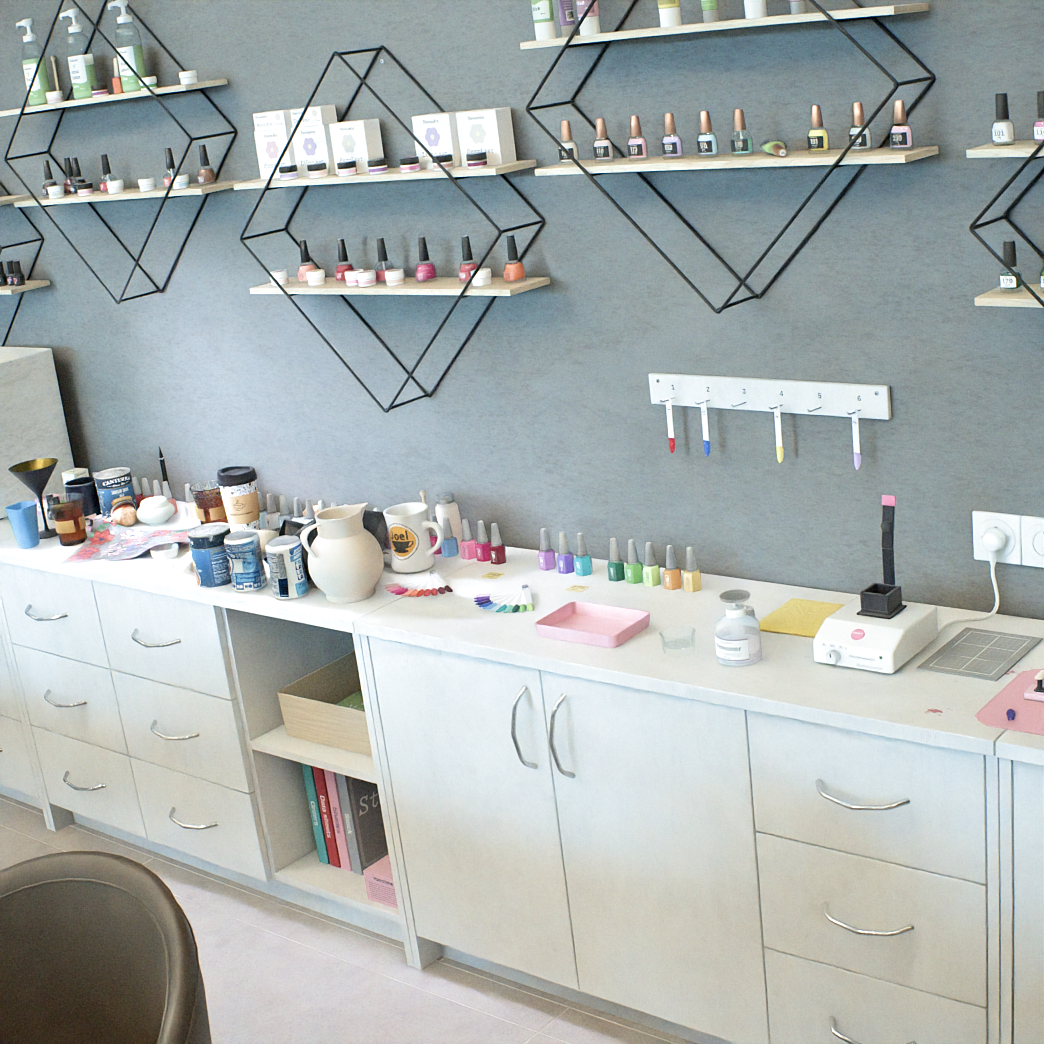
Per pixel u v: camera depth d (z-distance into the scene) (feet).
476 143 9.778
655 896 9.000
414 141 10.361
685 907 8.881
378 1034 9.907
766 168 8.829
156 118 11.867
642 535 10.188
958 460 8.646
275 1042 9.935
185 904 11.743
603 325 9.872
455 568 10.571
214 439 12.577
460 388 10.776
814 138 8.297
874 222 8.522
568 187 9.712
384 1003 10.232
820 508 9.298
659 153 9.233
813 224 8.756
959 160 8.108
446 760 9.750
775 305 9.068
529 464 10.600
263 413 12.114
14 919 6.722
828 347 8.938
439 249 10.513
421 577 10.476
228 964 10.882
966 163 8.090
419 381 10.993
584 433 10.229
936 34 7.967
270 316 11.735
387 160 10.557
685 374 9.603
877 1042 8.309
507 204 10.045
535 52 9.550
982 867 7.573
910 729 7.551
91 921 6.636
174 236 12.143
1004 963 7.655
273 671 11.185
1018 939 7.563
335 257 11.133
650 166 8.805
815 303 8.903
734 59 8.736
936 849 7.710
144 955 6.451
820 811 8.086
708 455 9.680
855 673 8.204
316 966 10.745
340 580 10.024
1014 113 7.844
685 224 9.248
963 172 8.115
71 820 13.233
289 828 11.451
